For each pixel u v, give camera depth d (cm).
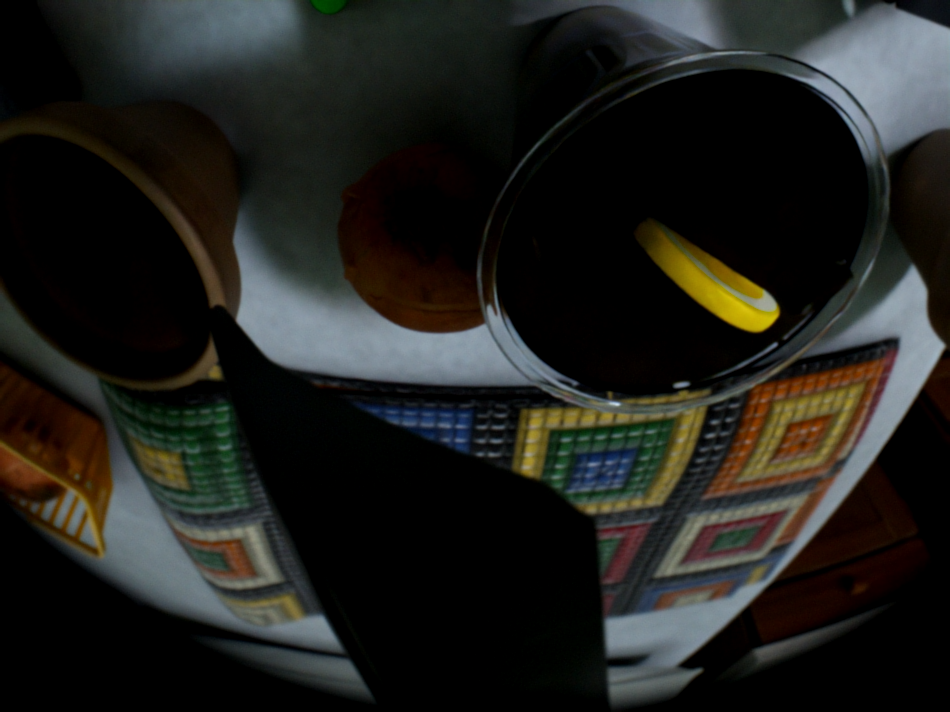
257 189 26.7
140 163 16.2
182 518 25.8
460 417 28.2
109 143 15.9
